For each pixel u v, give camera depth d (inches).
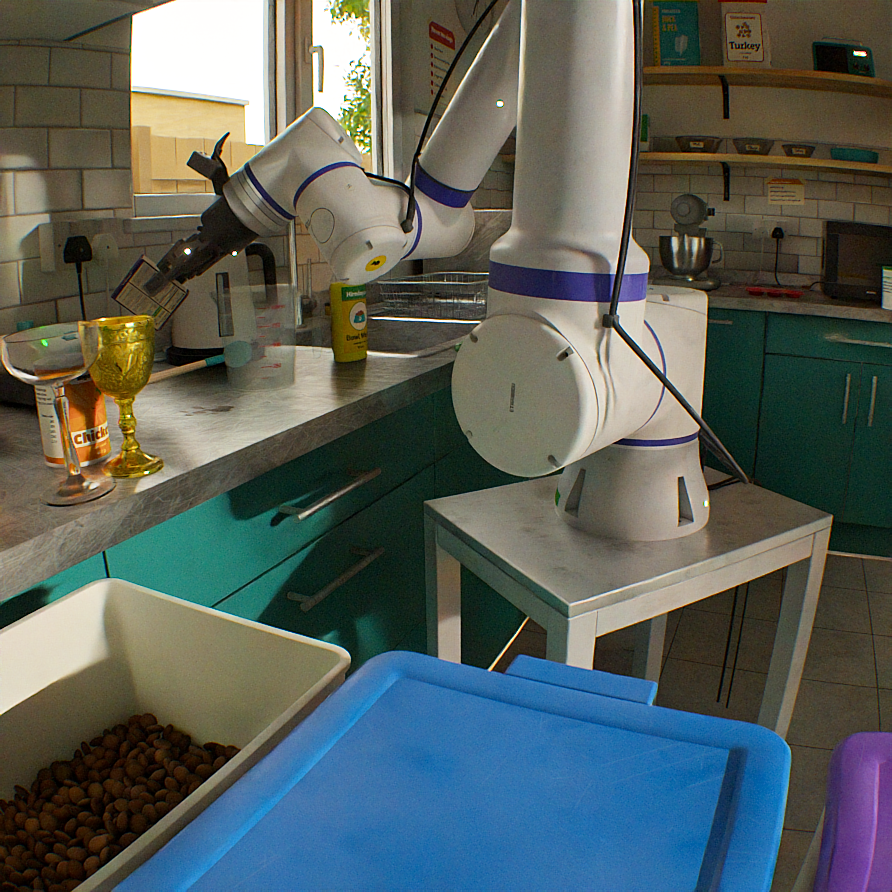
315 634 40.96
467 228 40.22
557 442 26.80
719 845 11.41
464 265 89.16
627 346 27.23
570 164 25.27
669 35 102.66
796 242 108.94
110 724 23.13
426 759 14.30
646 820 12.28
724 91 107.19
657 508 33.73
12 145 42.26
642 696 16.01
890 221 101.06
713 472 42.87
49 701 20.79
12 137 42.11
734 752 13.88
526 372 27.02
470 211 40.27
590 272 25.65
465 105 34.37
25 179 43.85
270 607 36.92
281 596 37.71
